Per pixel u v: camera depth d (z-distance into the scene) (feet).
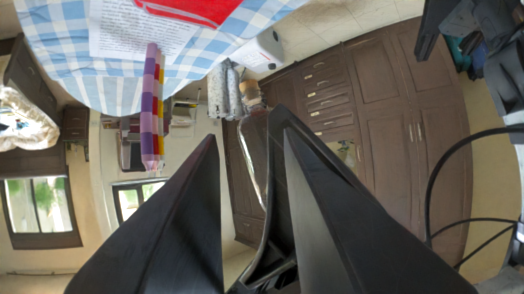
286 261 0.313
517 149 0.255
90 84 0.898
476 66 2.583
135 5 0.470
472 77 3.137
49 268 3.470
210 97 4.550
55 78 0.605
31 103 2.309
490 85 0.324
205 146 0.195
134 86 1.172
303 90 6.527
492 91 0.323
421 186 3.852
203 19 0.669
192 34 0.789
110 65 0.802
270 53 4.129
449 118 3.235
